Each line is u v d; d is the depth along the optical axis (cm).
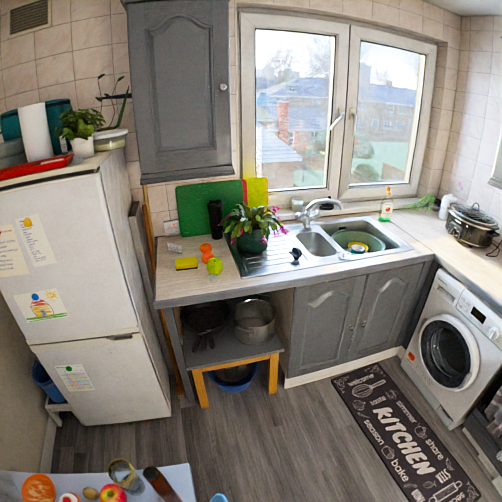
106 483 69.1
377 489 123.7
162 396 148.9
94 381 130.8
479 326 126.1
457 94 174.2
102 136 99.5
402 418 159.7
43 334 110.3
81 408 138.6
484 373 122.7
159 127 115.0
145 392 143.5
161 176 125.2
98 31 109.8
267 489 128.2
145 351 130.0
